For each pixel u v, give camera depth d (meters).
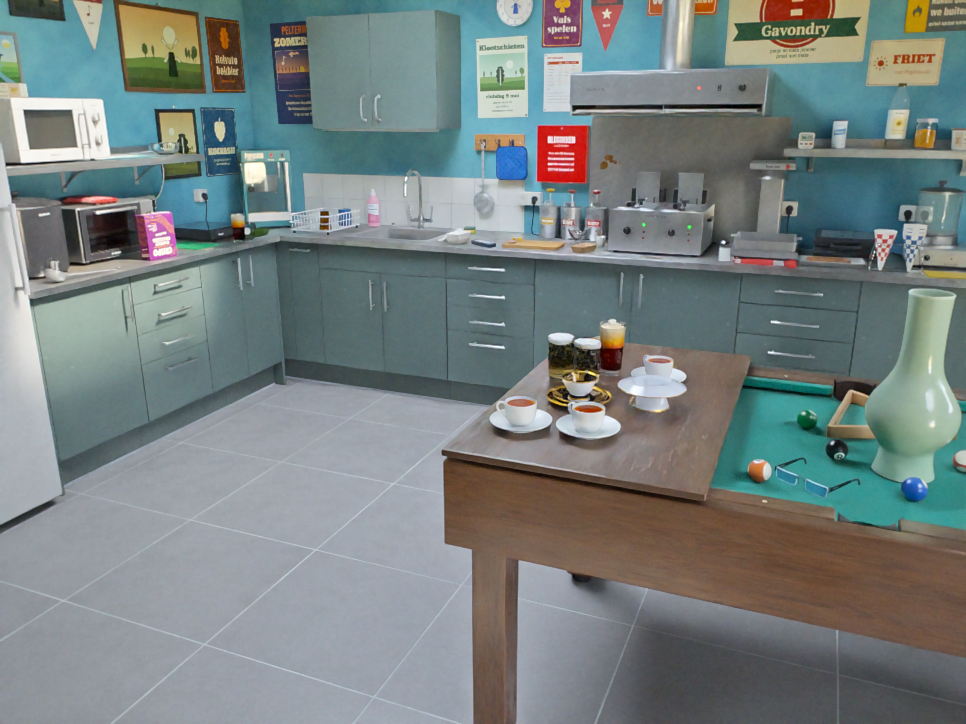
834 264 3.536
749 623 2.539
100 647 2.434
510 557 1.791
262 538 3.056
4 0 3.516
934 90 3.637
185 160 4.102
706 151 4.090
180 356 3.951
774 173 3.687
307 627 2.526
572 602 2.650
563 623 2.542
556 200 4.470
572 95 3.822
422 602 2.653
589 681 2.282
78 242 3.596
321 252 4.486
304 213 5.147
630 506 1.639
